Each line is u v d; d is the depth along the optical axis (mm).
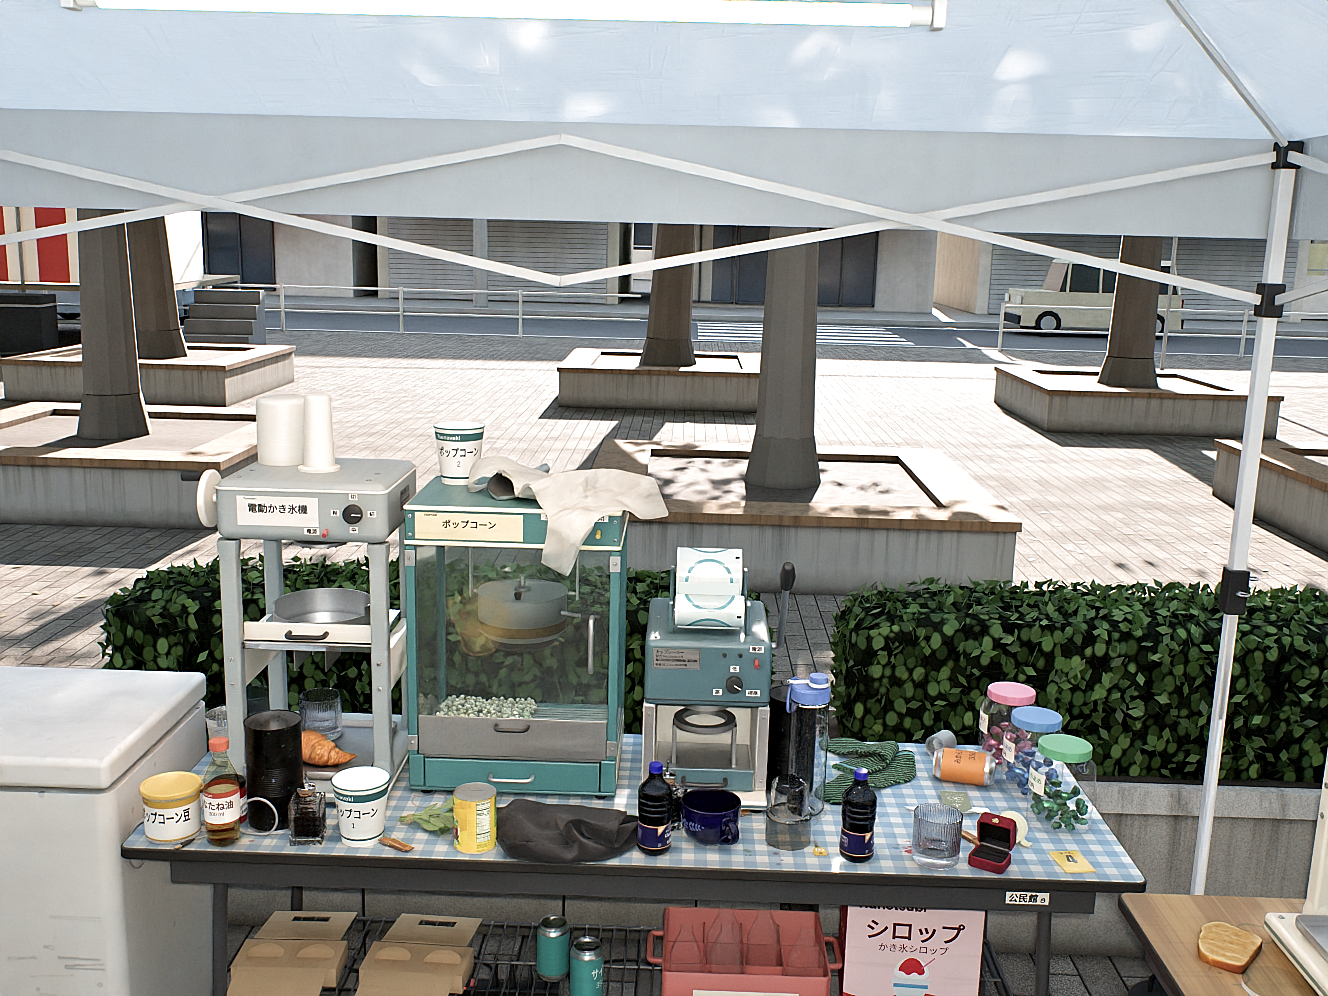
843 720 3296
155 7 1799
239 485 2343
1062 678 3155
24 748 2304
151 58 2455
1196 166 2618
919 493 7261
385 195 2691
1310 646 3124
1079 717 3207
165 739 2524
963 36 2291
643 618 3188
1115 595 3344
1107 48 2323
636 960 3185
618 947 3249
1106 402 12262
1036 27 2261
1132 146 2636
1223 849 3199
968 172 2655
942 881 2215
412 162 2652
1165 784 3200
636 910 3270
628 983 3094
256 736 2266
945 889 2250
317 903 3286
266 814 2294
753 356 14818
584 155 2665
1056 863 2271
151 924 2472
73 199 2707
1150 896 2164
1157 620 3202
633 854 2263
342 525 2350
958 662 3182
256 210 2669
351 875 2271
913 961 2473
